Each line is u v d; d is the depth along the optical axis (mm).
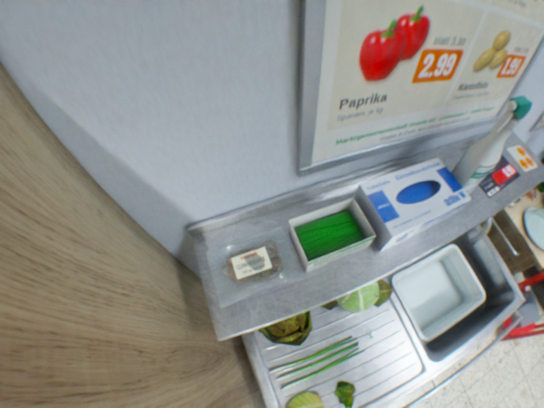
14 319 103
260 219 489
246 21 204
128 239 335
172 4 165
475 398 1190
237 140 335
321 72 276
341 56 264
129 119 242
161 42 190
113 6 143
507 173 544
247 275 400
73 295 177
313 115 326
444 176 454
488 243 914
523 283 1219
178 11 172
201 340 485
